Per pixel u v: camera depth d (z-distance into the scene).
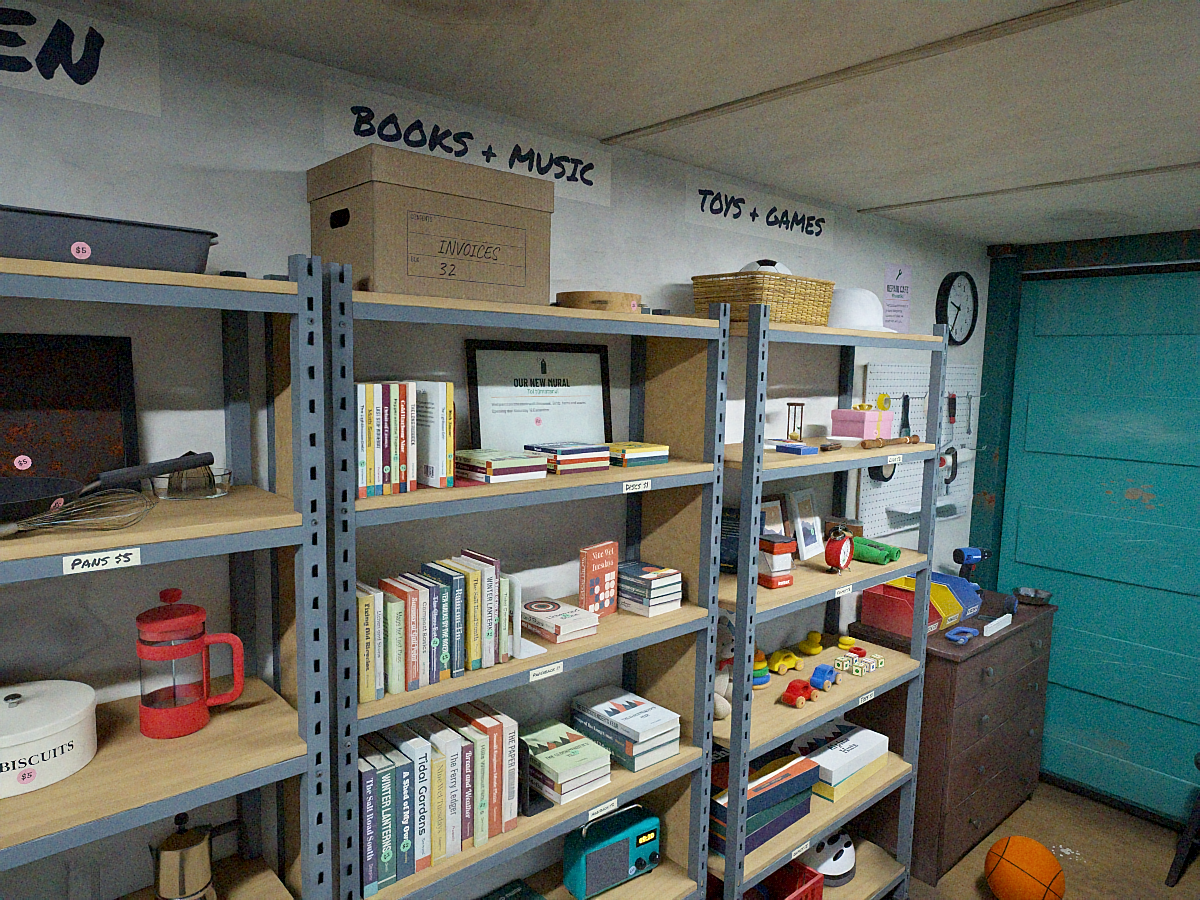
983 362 3.536
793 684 2.248
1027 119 1.722
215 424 1.426
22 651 1.267
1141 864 2.953
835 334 2.089
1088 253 3.231
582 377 1.967
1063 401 3.357
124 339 1.309
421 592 1.421
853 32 1.296
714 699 2.151
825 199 2.582
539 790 1.771
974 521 3.607
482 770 1.549
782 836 2.231
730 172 2.250
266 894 1.410
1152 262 3.083
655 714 1.946
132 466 1.313
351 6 1.241
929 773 2.783
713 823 2.139
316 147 1.497
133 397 1.316
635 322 1.679
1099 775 3.337
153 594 1.386
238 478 1.426
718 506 1.925
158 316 1.349
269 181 1.446
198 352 1.396
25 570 0.960
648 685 2.144
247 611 1.460
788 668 2.523
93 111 1.259
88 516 1.129
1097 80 1.484
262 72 1.420
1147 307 3.114
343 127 1.526
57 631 1.296
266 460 1.493
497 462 1.521
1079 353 3.313
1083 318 3.282
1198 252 2.961
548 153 1.852
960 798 2.818
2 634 1.248
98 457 1.288
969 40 1.298
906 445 2.462
